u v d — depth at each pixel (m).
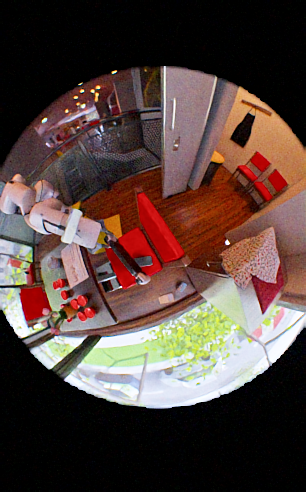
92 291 0.402
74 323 0.327
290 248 0.320
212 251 0.891
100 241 1.236
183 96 0.184
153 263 0.690
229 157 1.409
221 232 1.231
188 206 1.358
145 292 1.052
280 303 0.195
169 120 0.367
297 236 0.244
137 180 1.549
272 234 0.288
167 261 0.488
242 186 1.517
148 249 0.720
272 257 0.253
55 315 0.190
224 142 1.234
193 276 0.832
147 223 0.462
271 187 0.893
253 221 0.672
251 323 0.188
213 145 0.644
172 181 1.090
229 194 1.433
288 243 0.337
